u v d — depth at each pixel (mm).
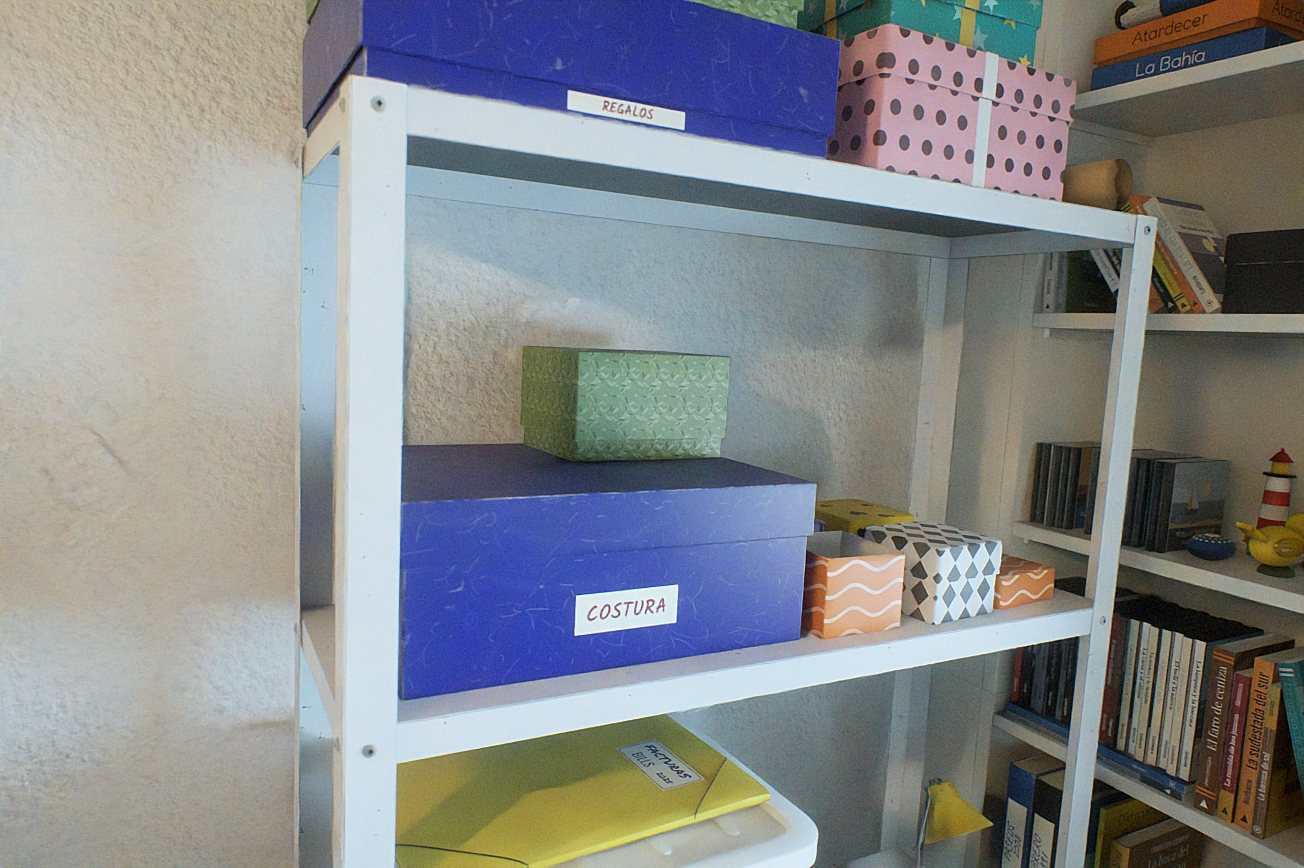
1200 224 1179
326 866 937
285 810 1008
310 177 840
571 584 737
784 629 854
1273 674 1045
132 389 883
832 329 1299
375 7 570
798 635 863
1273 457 1168
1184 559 1146
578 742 920
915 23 852
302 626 858
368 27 570
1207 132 1308
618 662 769
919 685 1315
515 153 795
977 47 887
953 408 1251
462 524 681
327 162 846
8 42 802
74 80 829
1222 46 1114
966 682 1427
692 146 700
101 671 902
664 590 782
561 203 963
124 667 911
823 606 868
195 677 945
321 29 713
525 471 826
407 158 846
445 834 742
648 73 667
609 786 834
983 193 858
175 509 915
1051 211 908
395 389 610
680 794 826
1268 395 1238
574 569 737
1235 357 1277
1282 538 1063
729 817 820
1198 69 1093
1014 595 1012
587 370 884
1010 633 961
